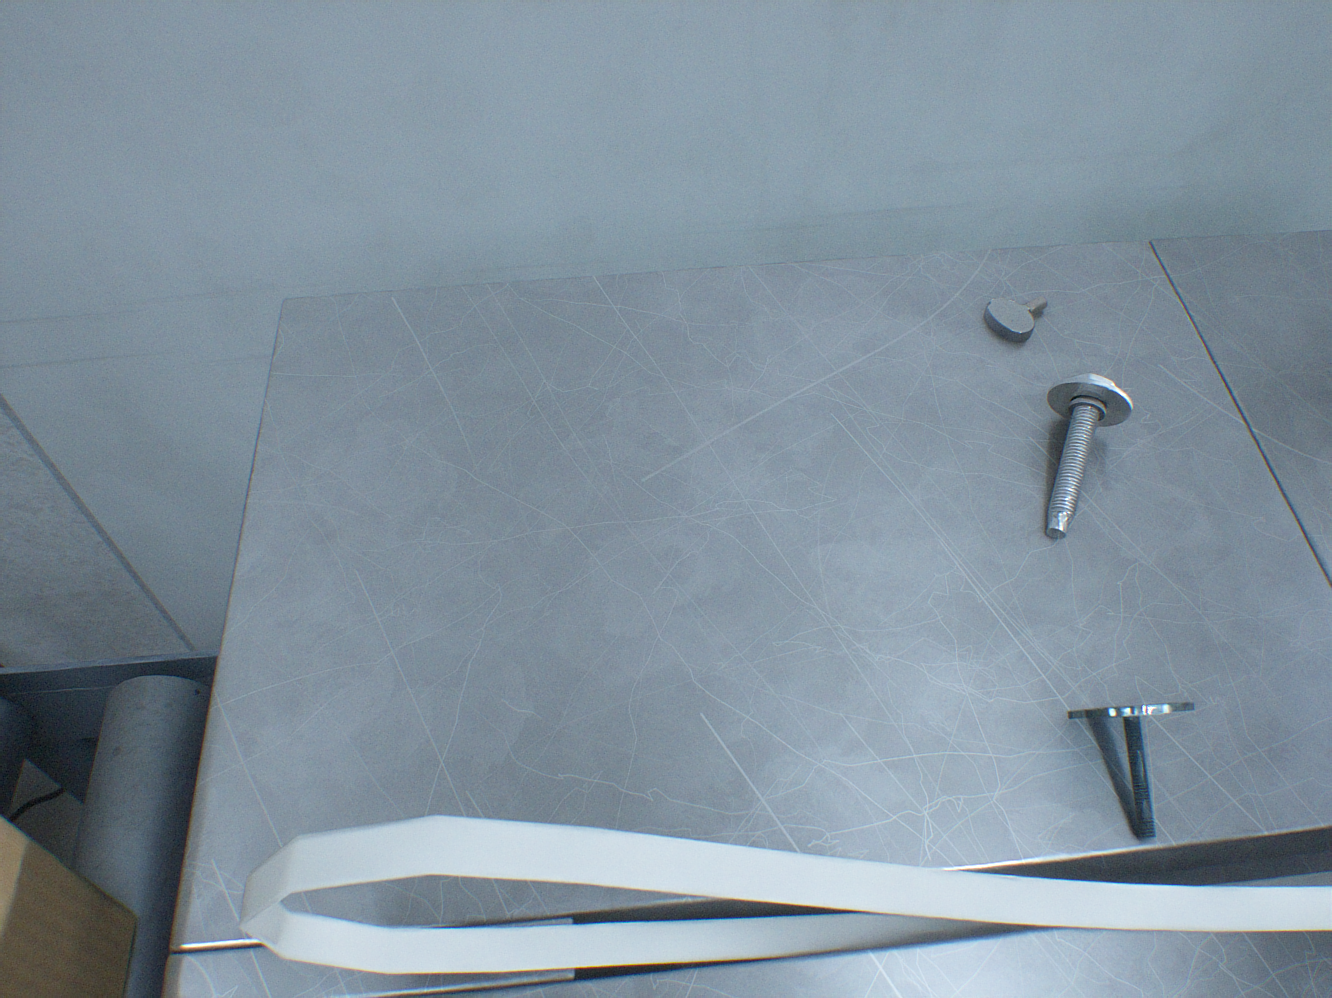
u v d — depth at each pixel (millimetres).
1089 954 307
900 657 364
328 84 535
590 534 394
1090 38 559
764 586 381
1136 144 618
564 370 443
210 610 912
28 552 819
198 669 495
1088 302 469
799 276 478
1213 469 413
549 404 432
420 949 297
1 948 316
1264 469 413
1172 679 360
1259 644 367
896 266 482
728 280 476
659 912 321
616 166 594
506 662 363
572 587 381
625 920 324
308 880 221
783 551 390
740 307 466
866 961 306
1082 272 480
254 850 324
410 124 559
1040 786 337
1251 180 648
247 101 537
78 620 903
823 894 248
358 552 389
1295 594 380
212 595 894
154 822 435
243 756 342
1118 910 282
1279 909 295
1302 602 378
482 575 384
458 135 567
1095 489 407
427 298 469
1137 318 463
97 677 492
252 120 546
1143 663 363
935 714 352
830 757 343
